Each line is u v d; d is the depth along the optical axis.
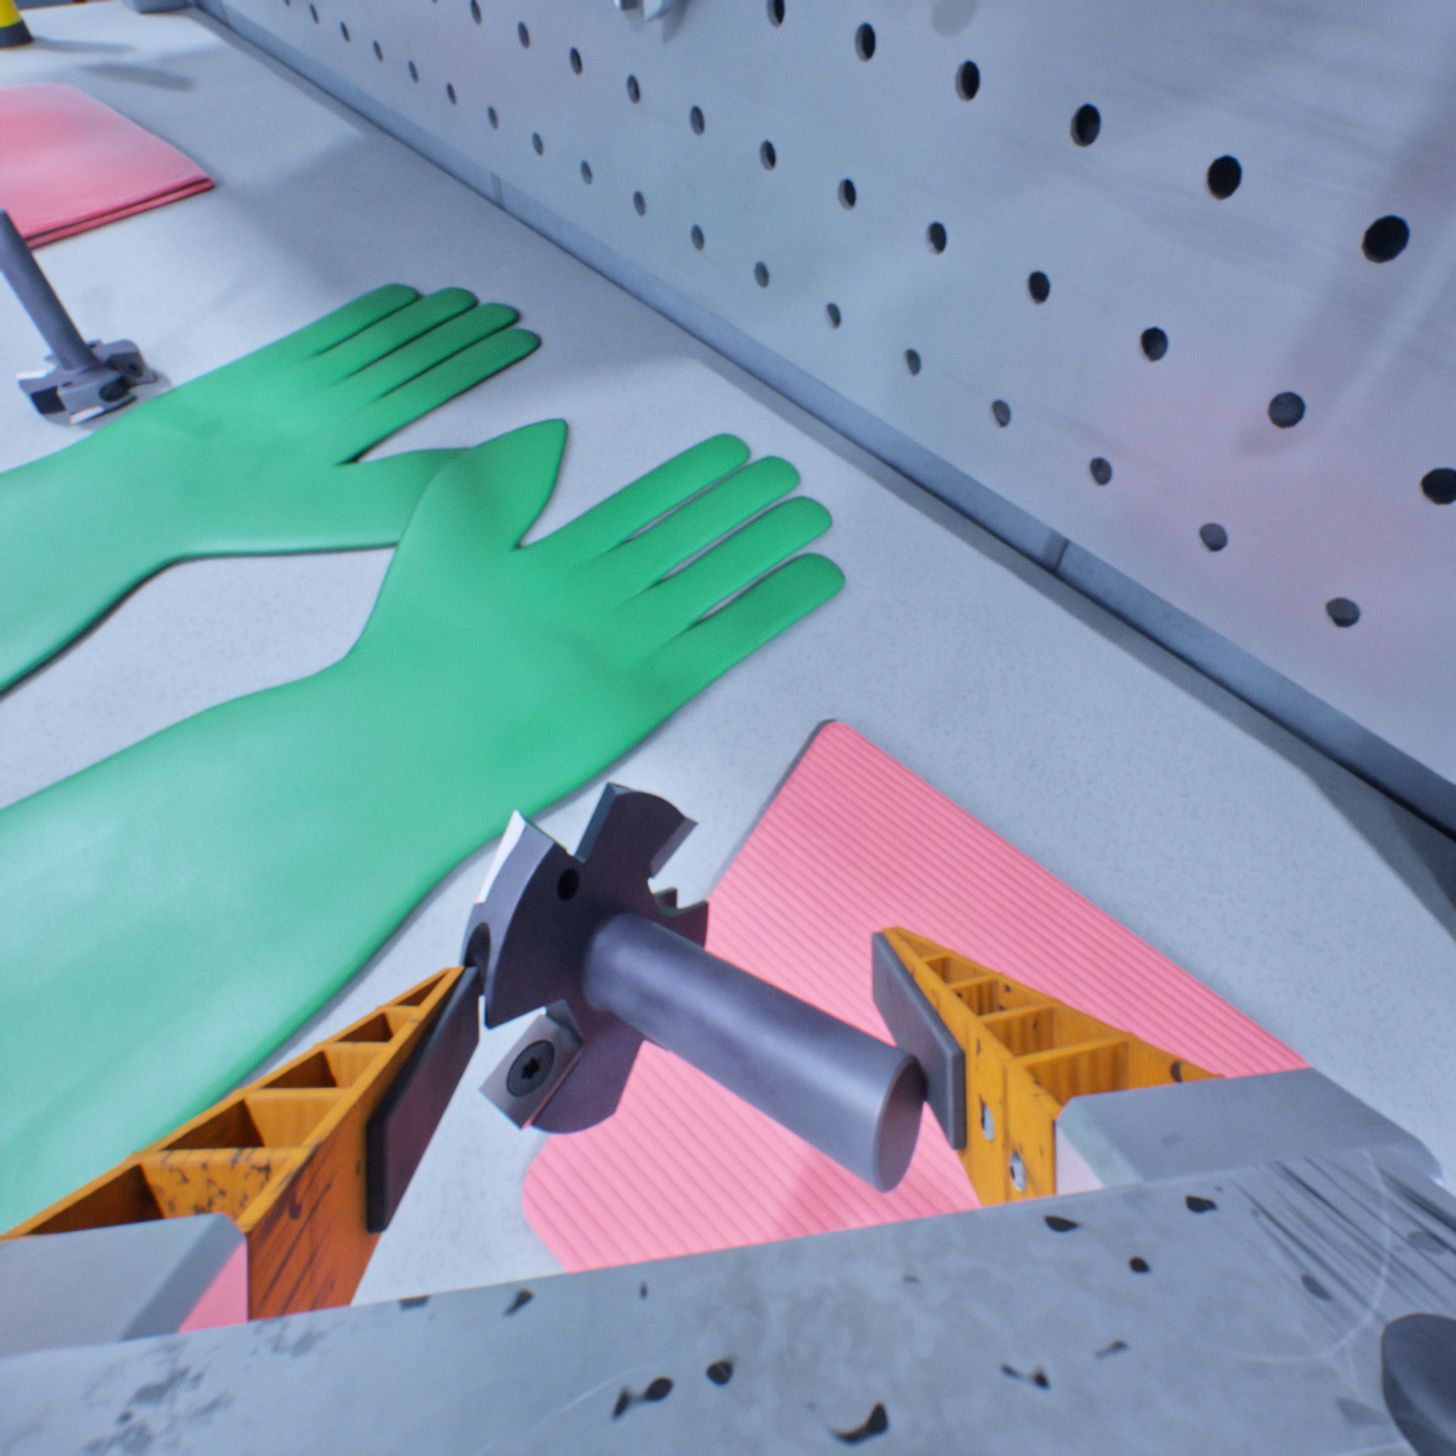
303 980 0.180
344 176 0.463
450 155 0.480
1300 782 0.250
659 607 0.265
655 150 0.301
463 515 0.283
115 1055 0.168
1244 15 0.162
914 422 0.274
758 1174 0.166
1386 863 0.234
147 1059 0.167
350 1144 0.064
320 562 0.268
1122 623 0.288
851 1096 0.077
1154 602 0.283
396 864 0.199
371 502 0.284
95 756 0.214
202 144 0.471
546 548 0.277
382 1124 0.067
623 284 0.418
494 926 0.097
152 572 0.255
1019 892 0.213
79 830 0.197
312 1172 0.057
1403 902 0.226
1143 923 0.214
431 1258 0.154
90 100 0.464
